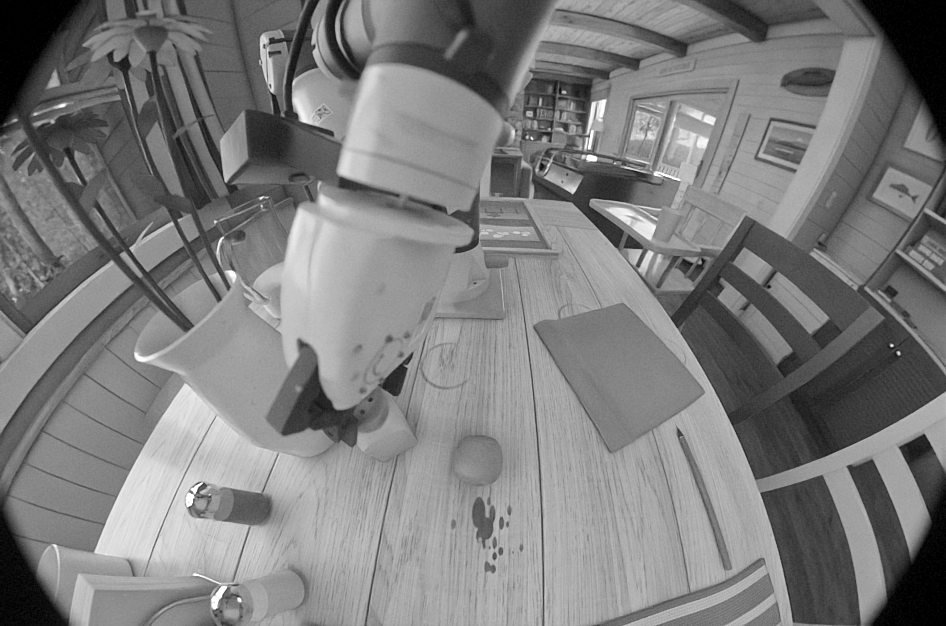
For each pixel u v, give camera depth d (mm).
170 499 127
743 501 132
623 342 313
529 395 265
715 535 119
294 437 159
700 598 82
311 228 64
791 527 347
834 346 170
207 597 66
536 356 306
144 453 152
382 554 144
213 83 399
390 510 174
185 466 162
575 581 124
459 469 179
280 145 90
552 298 396
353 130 61
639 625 82
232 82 469
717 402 228
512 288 417
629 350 302
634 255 901
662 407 231
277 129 86
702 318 1398
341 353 81
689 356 290
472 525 167
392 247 74
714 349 1172
